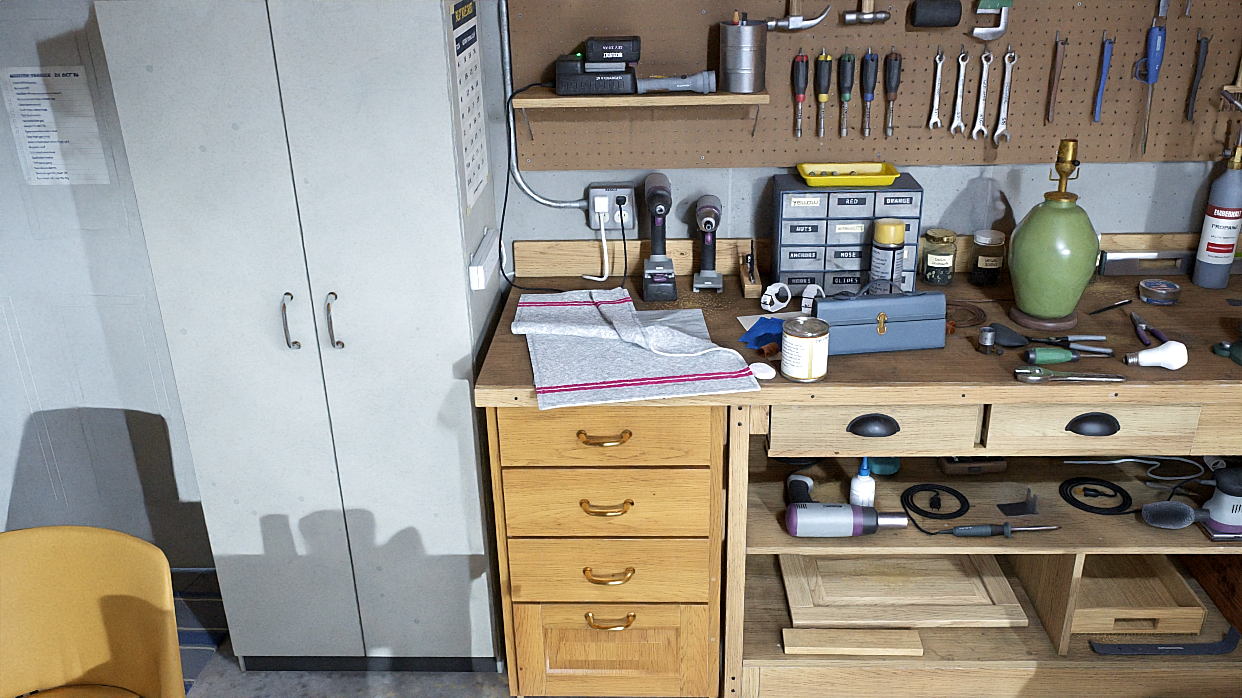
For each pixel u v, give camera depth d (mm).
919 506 2277
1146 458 2445
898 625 2335
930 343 2068
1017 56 2284
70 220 2545
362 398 2230
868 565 2527
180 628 2721
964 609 2363
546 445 2046
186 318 2169
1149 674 2230
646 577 2164
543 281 2499
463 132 2092
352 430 2262
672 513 2099
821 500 2309
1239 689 2238
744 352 2083
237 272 2123
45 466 2832
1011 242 2143
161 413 2757
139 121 2005
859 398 1935
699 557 2139
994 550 2132
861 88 2323
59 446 2811
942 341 2070
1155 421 1978
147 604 1764
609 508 2099
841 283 2341
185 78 1969
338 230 2080
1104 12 2242
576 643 2240
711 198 2368
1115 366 1982
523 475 2075
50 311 2651
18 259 2597
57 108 2435
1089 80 2300
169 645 1726
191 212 2075
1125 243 2447
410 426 2254
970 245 2461
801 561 2547
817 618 2345
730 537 2126
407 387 2216
